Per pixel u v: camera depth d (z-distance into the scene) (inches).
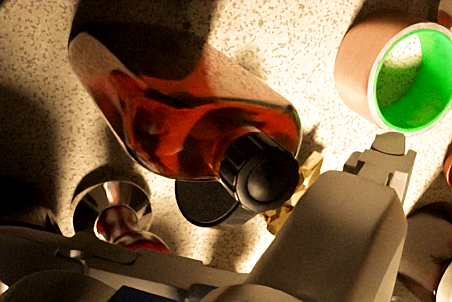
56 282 7.22
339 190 10.05
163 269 9.23
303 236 9.12
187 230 21.68
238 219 19.13
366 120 23.63
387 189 10.44
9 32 16.55
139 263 9.23
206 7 19.11
